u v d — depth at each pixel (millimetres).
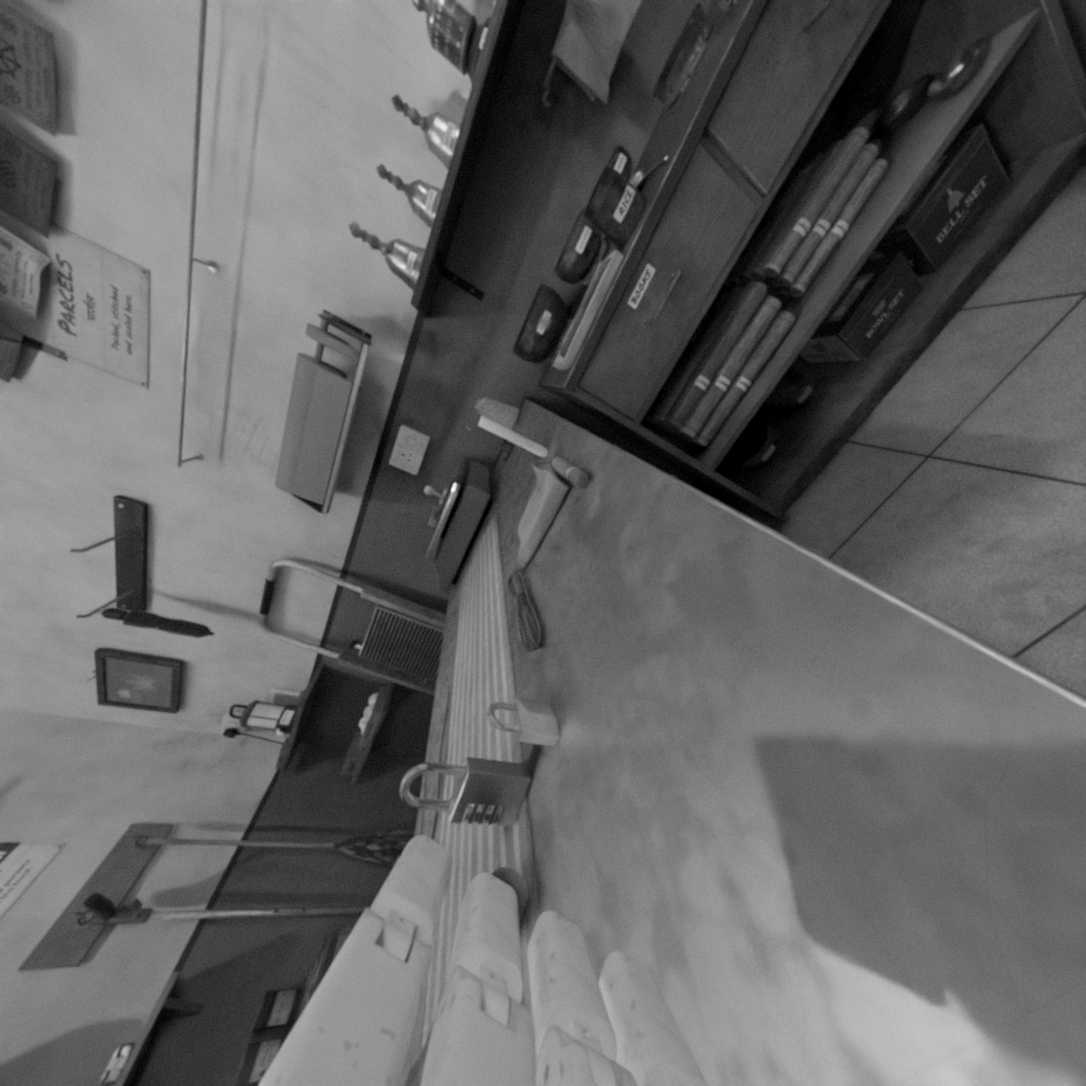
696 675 159
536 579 392
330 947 905
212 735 1474
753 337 759
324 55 656
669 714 165
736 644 147
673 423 827
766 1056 96
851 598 115
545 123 747
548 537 405
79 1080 810
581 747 216
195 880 1132
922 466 744
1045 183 666
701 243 618
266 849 1267
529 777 251
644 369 709
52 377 823
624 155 680
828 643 117
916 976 79
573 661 260
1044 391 622
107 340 804
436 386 963
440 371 946
